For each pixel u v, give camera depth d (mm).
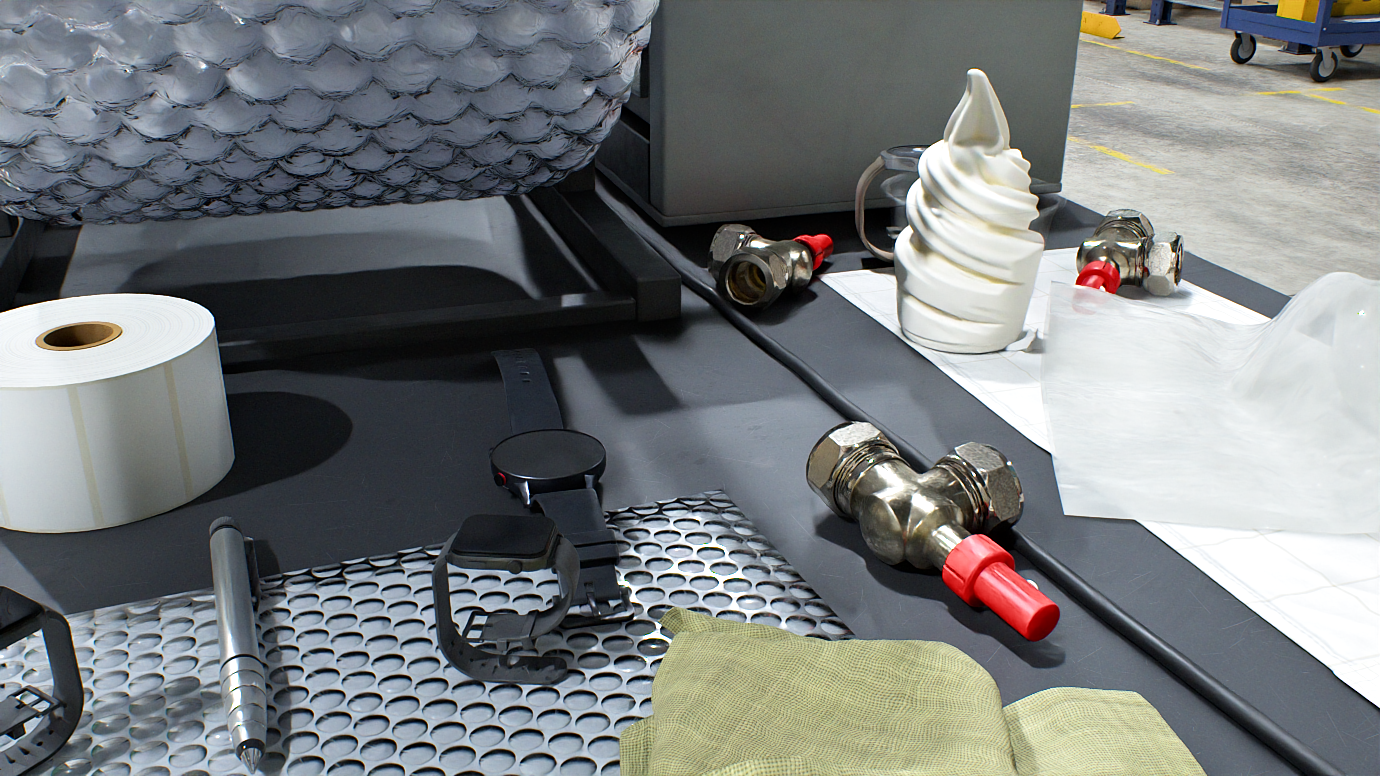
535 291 730
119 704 384
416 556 463
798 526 485
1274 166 3798
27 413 457
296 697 388
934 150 630
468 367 626
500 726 376
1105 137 4146
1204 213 3322
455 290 731
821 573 454
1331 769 351
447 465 530
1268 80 5131
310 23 498
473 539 372
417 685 393
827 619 428
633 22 546
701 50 789
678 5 773
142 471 480
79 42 476
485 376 616
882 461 467
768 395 598
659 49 785
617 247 715
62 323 511
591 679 397
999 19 846
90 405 461
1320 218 3285
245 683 370
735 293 699
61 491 470
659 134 806
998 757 324
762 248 697
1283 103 4692
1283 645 416
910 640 378
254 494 505
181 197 612
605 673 400
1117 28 6083
